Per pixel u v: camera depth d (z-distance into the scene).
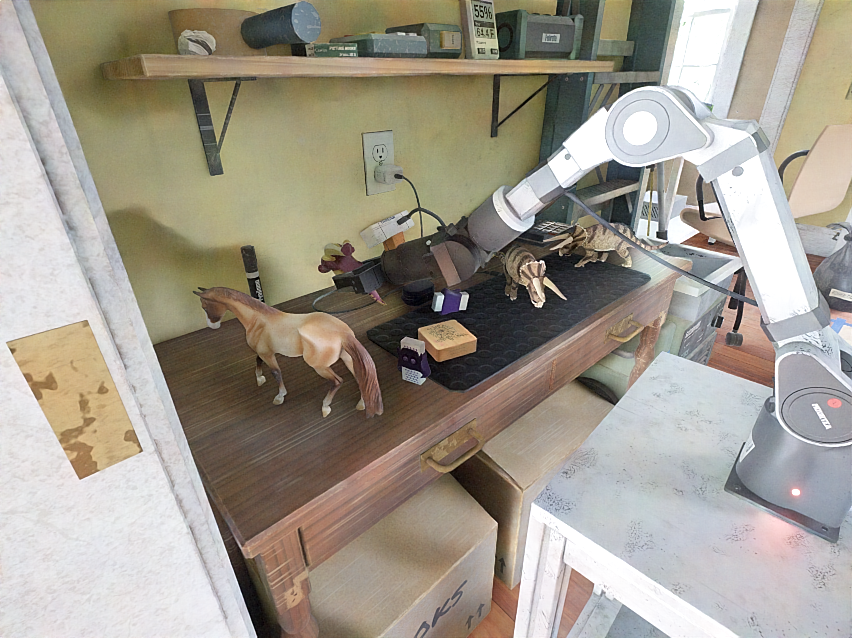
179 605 0.324
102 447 0.250
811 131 2.817
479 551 0.873
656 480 0.469
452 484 0.940
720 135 0.358
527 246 1.053
